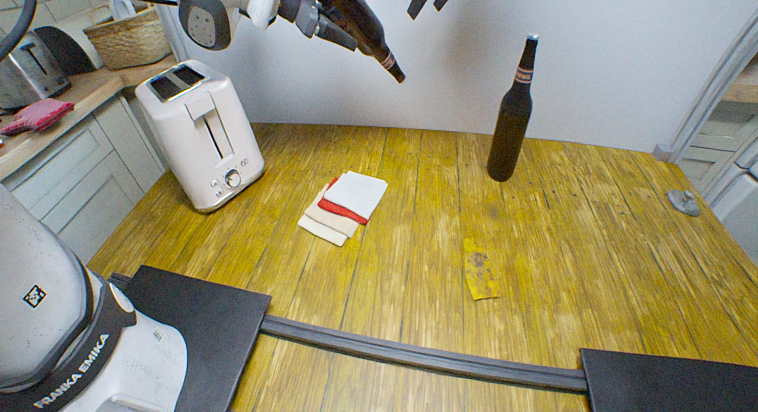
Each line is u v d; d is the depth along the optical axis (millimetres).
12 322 160
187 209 565
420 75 604
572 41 487
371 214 514
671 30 422
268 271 450
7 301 156
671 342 320
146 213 569
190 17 370
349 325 383
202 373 325
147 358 278
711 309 338
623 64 484
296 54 629
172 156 456
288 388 335
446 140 649
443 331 368
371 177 578
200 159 480
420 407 313
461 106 628
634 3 417
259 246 485
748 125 599
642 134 557
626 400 267
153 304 391
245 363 335
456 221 488
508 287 400
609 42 469
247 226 519
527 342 347
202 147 475
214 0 360
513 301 385
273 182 597
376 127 707
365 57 603
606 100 537
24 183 638
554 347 339
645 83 492
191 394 309
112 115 880
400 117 680
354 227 492
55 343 189
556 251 432
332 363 352
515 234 460
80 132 776
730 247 399
